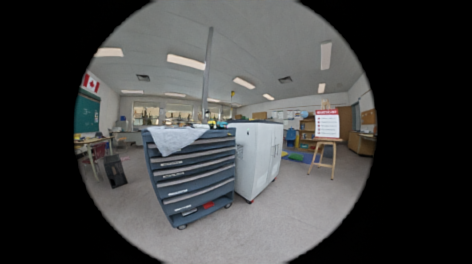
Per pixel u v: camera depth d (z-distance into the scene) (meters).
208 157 0.535
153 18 0.501
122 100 3.107
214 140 0.527
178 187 0.409
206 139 0.504
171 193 0.379
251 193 0.680
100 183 0.452
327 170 1.000
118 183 0.613
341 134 2.246
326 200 0.458
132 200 0.524
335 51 0.693
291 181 1.043
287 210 0.561
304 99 3.955
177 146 0.388
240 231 0.434
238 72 2.663
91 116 1.085
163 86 3.266
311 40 0.798
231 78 3.110
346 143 1.996
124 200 0.465
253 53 1.686
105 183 0.514
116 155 0.813
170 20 0.660
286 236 0.294
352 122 1.757
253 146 0.684
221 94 4.986
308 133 2.491
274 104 5.651
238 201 0.819
